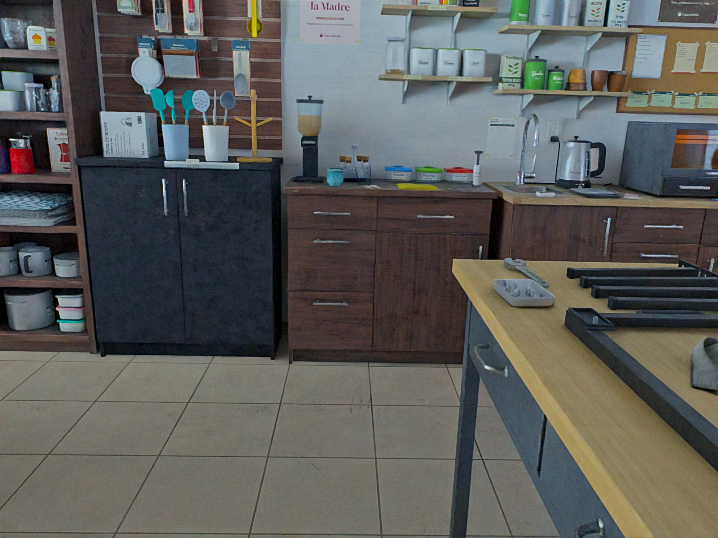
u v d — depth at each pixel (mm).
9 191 2909
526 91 2771
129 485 1932
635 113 2990
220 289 2810
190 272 2785
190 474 1999
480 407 2515
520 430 1017
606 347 861
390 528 1765
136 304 2822
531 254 2590
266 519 1789
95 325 2922
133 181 2665
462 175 2936
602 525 687
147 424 2307
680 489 573
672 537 507
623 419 704
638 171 2784
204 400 2509
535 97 2973
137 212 2703
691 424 650
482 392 2652
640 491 568
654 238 2582
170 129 2646
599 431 676
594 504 715
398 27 2871
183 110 2937
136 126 2723
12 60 2750
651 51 2912
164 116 2957
